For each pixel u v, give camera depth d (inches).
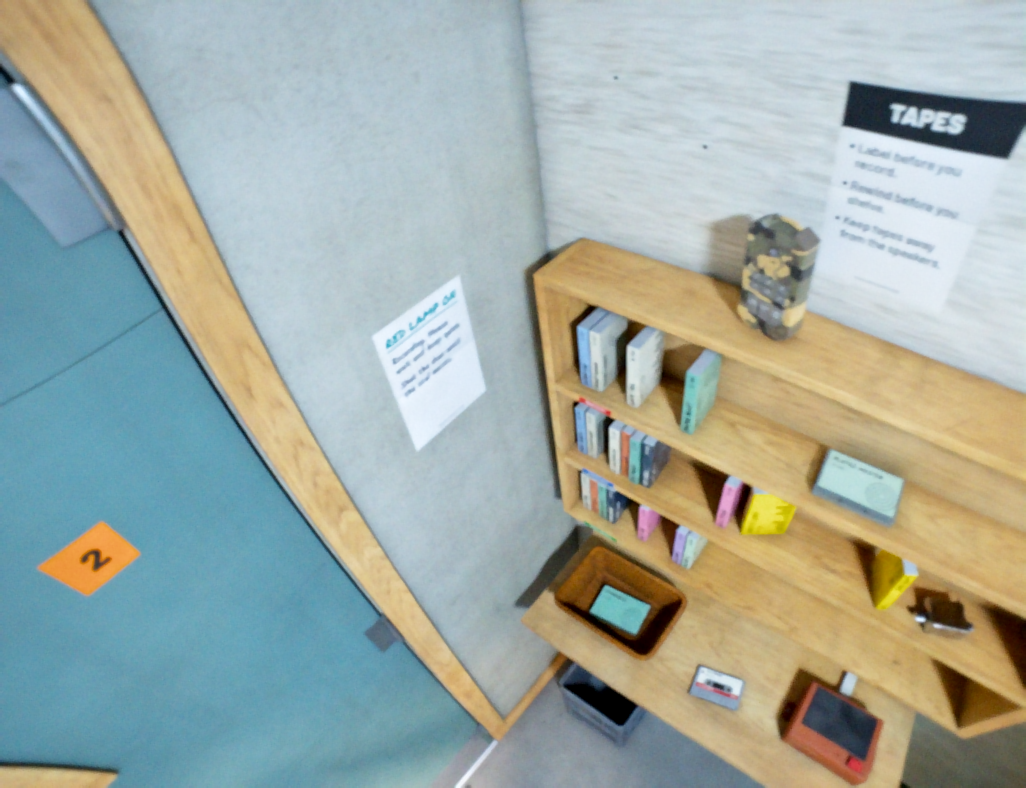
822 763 32.58
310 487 24.07
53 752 18.14
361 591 31.89
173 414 17.78
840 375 20.52
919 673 29.40
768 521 30.26
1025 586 19.99
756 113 19.93
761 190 21.93
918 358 20.71
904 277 19.57
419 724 43.57
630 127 24.17
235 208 17.00
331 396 23.84
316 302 21.36
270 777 29.44
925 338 20.58
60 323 13.73
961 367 20.10
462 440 33.23
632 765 58.87
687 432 28.77
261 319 19.56
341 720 33.62
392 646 35.44
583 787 57.55
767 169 21.15
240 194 16.94
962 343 19.53
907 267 19.25
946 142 15.76
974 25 13.80
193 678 22.21
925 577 27.45
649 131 23.67
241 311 18.27
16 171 11.83
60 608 16.41
